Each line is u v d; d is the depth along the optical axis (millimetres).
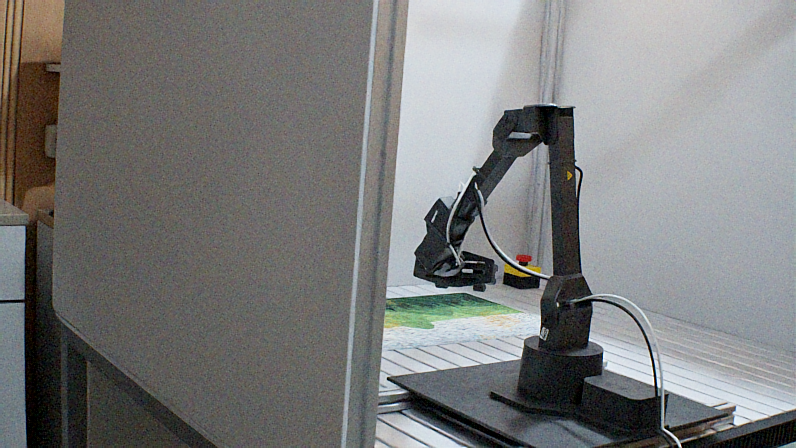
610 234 2503
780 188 2090
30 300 2604
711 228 2246
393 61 1061
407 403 1540
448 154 2508
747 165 2160
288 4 1176
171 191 1462
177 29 1440
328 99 1107
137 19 1571
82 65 1799
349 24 1071
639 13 2402
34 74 2514
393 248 2456
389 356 1839
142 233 1559
